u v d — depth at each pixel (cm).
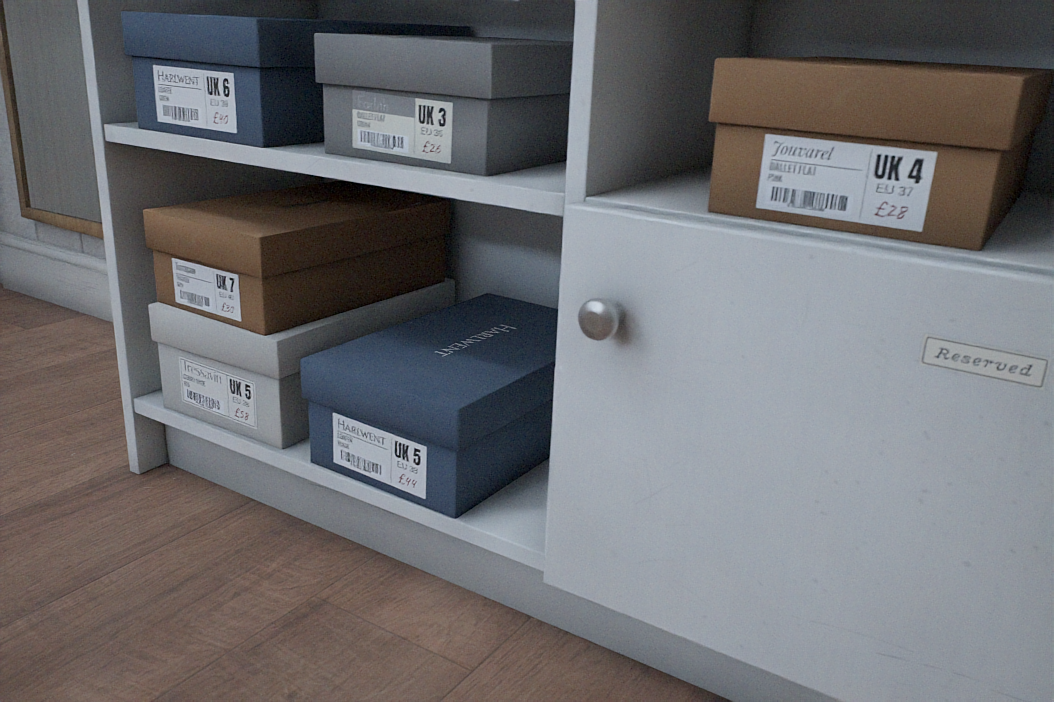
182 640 83.4
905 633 62.8
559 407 73.5
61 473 111.9
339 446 92.5
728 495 67.4
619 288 67.7
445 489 85.9
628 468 71.5
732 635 70.4
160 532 100.4
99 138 99.2
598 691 79.5
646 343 67.7
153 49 91.0
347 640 84.5
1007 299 54.0
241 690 77.7
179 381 104.4
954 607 60.5
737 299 63.0
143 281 107.1
